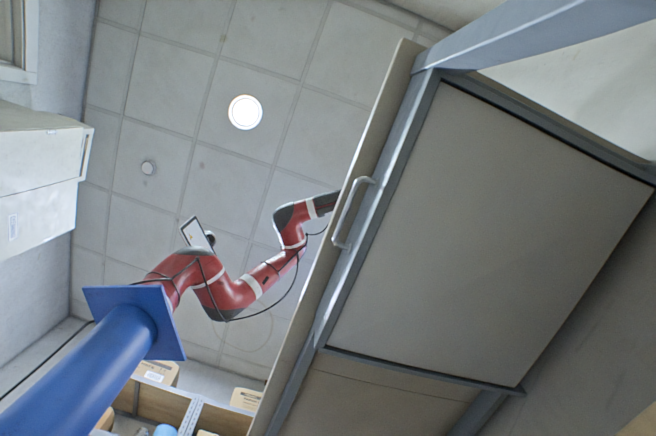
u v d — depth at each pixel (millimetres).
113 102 2051
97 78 1992
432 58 425
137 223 2357
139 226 2365
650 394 484
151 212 2328
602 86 774
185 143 2159
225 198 2295
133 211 2323
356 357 592
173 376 2144
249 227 2370
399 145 475
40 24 1549
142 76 1999
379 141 582
